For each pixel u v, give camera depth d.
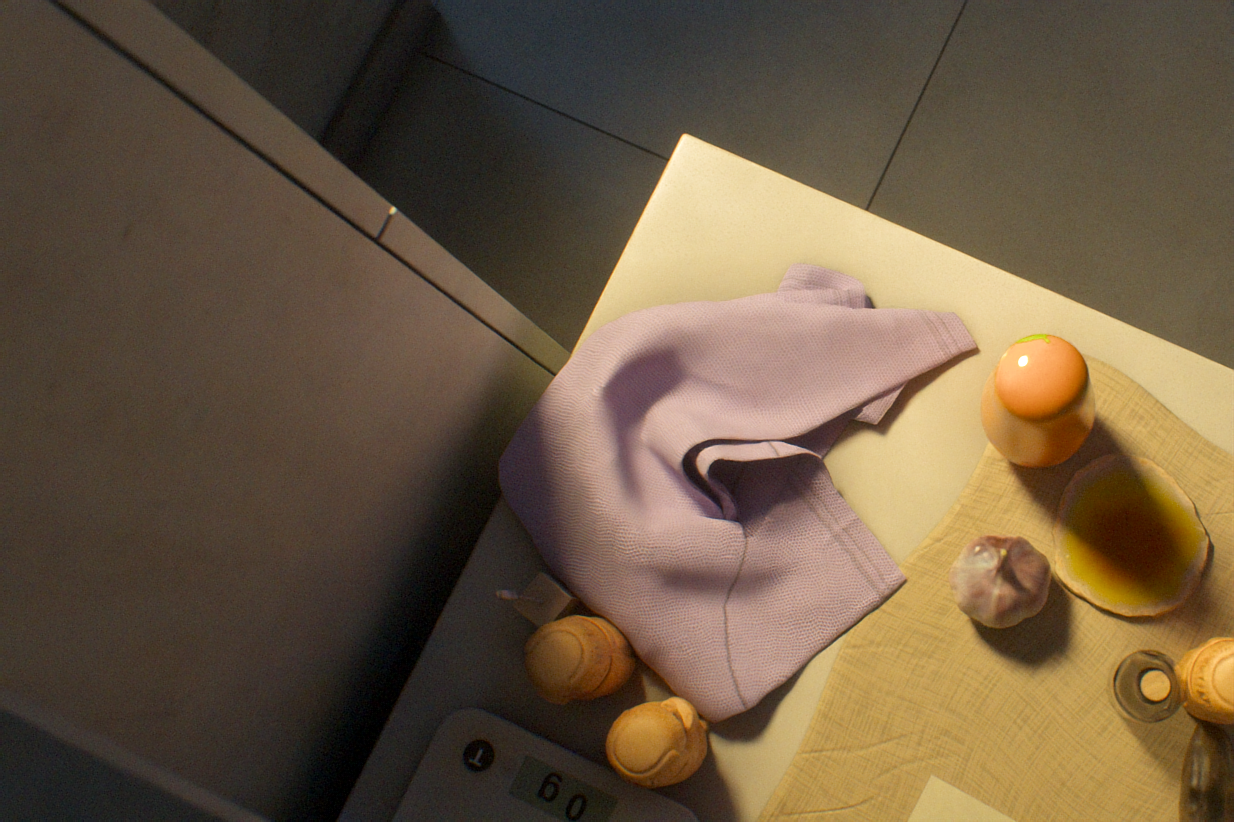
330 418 0.814
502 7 2.050
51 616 0.649
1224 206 1.969
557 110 2.019
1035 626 0.986
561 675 0.891
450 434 0.978
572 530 0.981
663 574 0.964
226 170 0.635
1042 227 1.970
